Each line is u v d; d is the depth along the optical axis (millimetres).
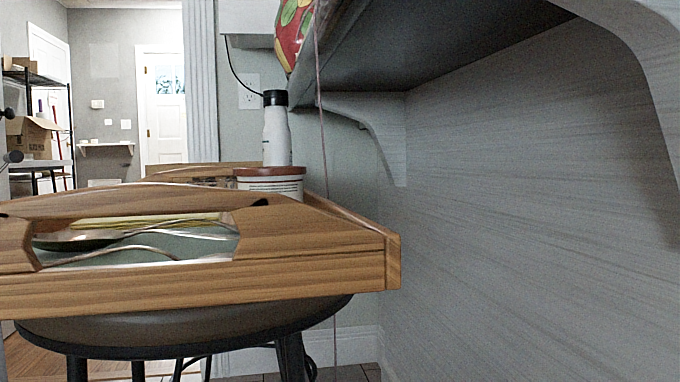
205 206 248
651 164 405
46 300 235
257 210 254
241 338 313
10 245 229
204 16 1350
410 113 1063
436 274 939
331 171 1475
